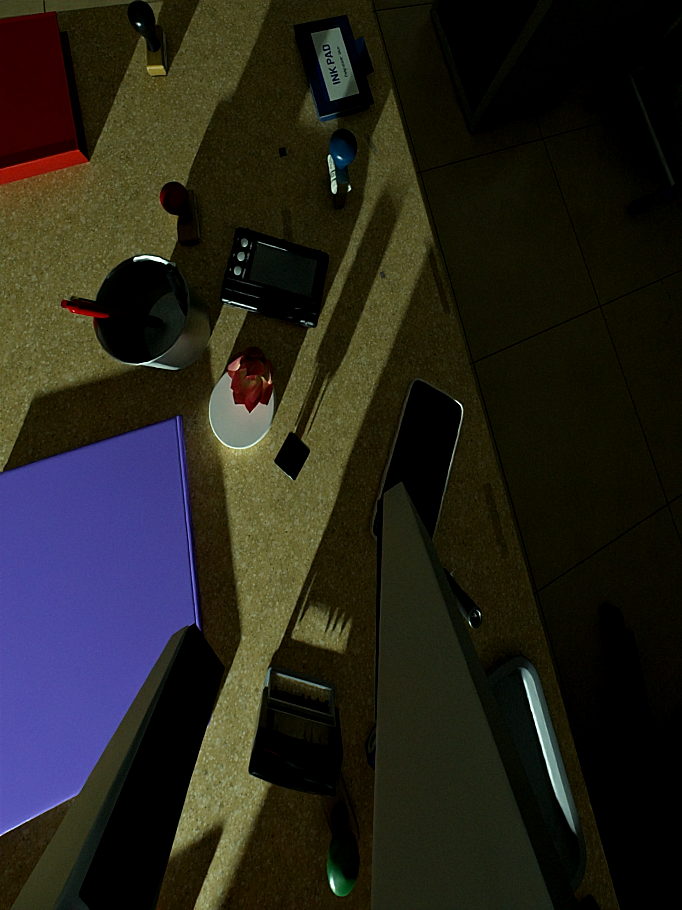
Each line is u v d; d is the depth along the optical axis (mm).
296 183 494
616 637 1215
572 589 1219
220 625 377
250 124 499
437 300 499
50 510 361
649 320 1506
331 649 392
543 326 1403
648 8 1495
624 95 1748
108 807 60
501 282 1406
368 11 578
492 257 1421
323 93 515
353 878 307
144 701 73
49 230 422
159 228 447
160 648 355
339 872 305
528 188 1524
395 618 54
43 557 352
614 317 1476
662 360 1478
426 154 1459
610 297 1492
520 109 1497
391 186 522
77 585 353
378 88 552
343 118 529
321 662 387
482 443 471
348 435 440
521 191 1513
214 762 354
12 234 413
